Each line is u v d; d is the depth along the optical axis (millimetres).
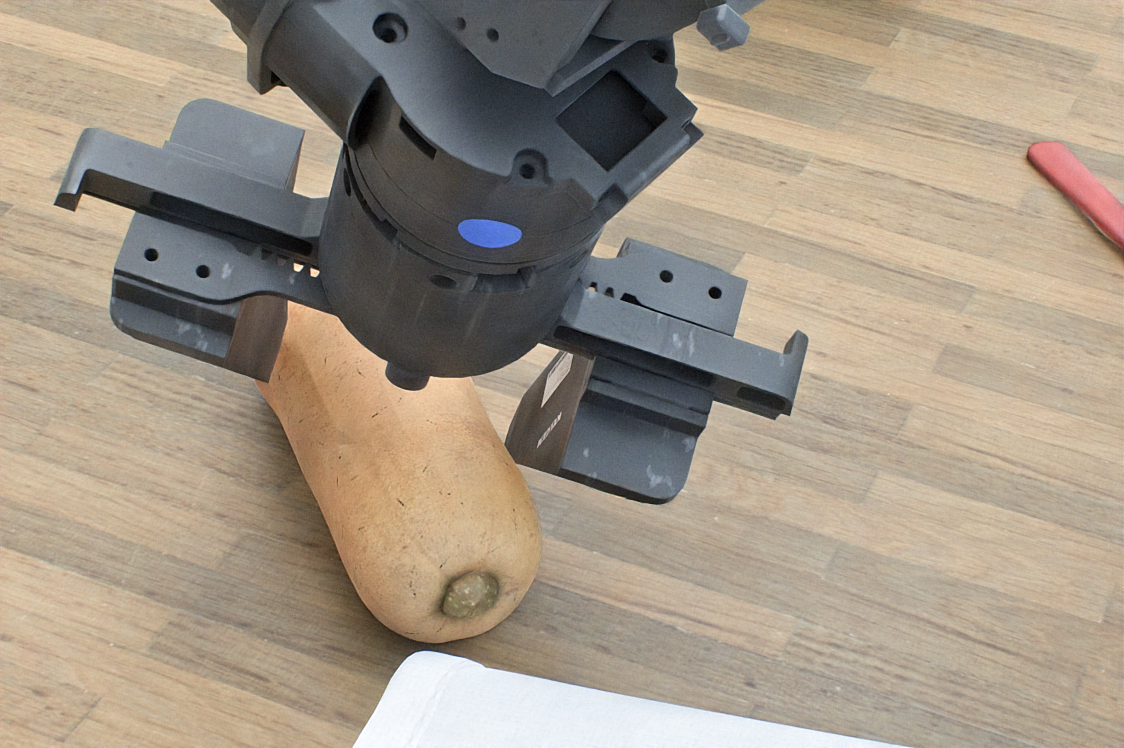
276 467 651
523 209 445
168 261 536
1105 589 634
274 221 537
